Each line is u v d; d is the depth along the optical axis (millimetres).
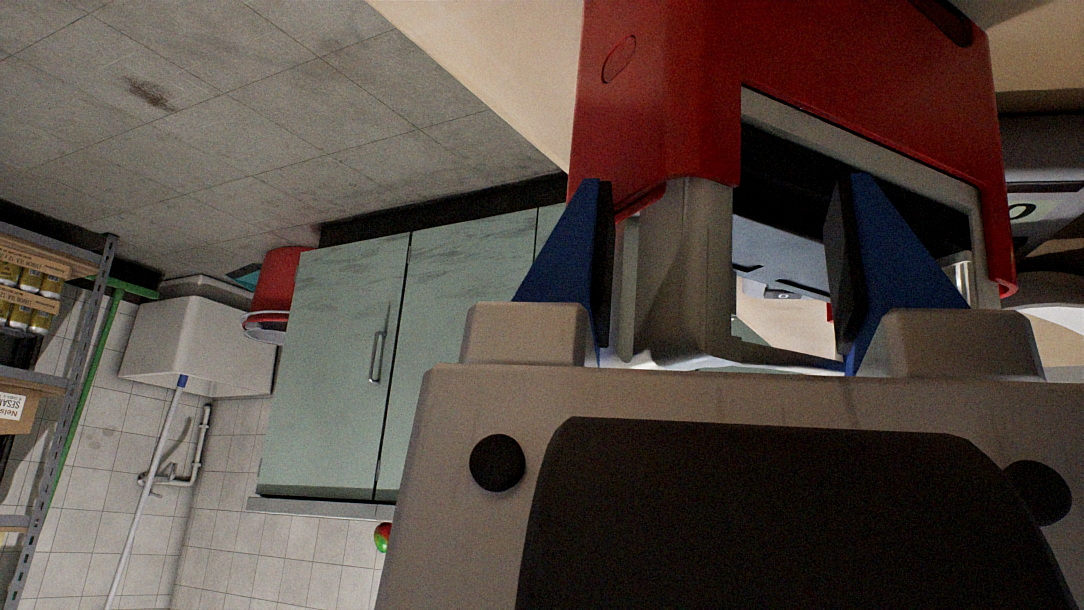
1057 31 187
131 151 1973
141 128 1848
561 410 85
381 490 1842
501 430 85
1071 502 71
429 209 2144
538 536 58
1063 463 74
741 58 133
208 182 2123
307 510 1930
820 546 55
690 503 59
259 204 2245
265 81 1606
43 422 2741
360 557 2610
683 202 128
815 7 147
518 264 1826
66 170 2117
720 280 122
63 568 2749
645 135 133
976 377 94
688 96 128
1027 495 72
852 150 146
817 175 144
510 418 85
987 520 55
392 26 1395
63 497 2772
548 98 233
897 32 159
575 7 192
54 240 2431
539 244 1810
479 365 91
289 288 2509
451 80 1545
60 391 2401
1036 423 77
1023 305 250
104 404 2930
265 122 1773
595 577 55
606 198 131
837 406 81
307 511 1929
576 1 190
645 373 86
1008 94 213
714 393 84
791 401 82
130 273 2845
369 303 2067
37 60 1594
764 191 142
